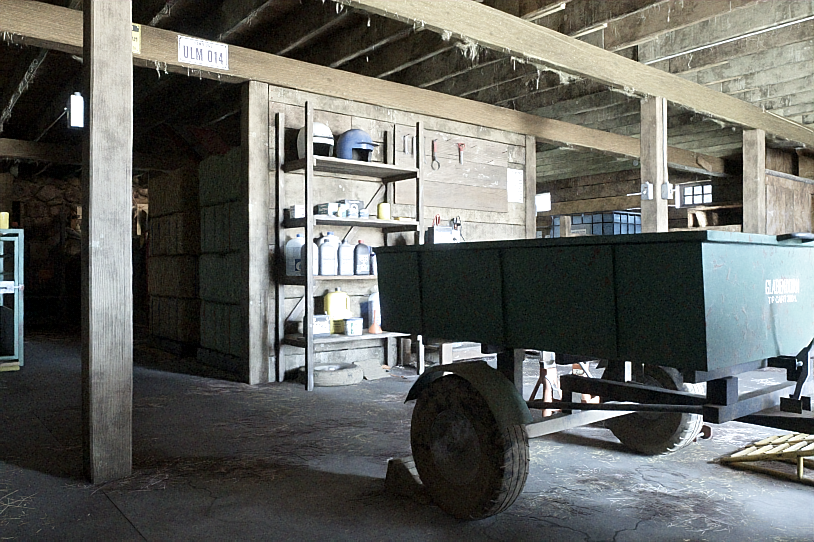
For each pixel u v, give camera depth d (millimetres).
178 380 4080
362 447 2540
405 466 2038
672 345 1433
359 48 3992
